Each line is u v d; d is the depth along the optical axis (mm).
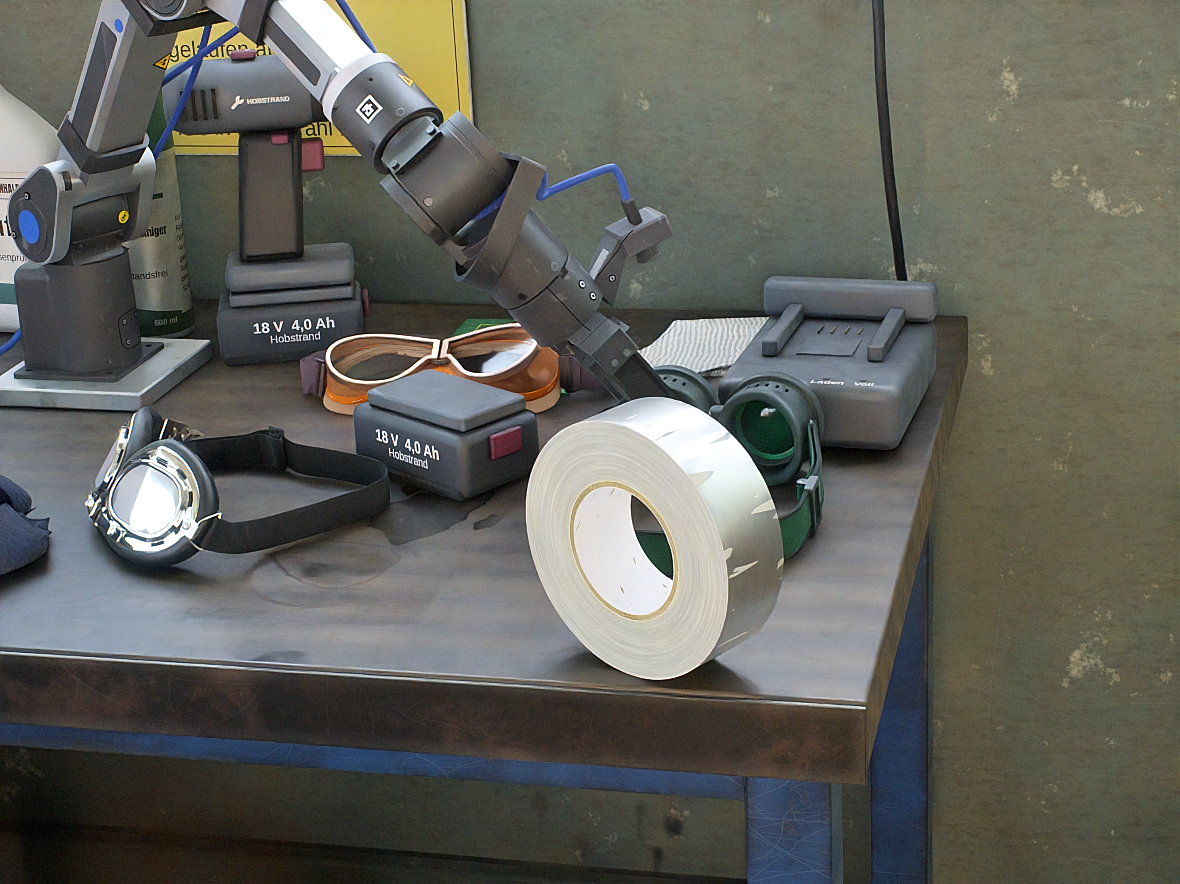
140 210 1720
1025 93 1793
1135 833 2004
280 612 1328
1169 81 1764
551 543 1240
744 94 1848
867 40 1808
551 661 1247
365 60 1429
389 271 1980
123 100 1615
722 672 1224
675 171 1885
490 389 1519
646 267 1922
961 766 2021
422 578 1366
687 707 1204
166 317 1851
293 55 1455
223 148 1970
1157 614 1925
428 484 1497
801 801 1253
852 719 1183
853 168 1848
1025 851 2036
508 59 1885
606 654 1235
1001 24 1778
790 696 1193
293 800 2207
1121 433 1875
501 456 1484
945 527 1942
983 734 2004
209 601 1349
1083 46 1770
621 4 1845
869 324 1636
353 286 1802
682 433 1172
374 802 2185
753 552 1165
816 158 1852
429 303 1982
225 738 1282
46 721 1308
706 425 1184
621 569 1244
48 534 1418
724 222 1891
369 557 1401
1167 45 1754
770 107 1846
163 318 1850
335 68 1433
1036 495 1912
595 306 1453
